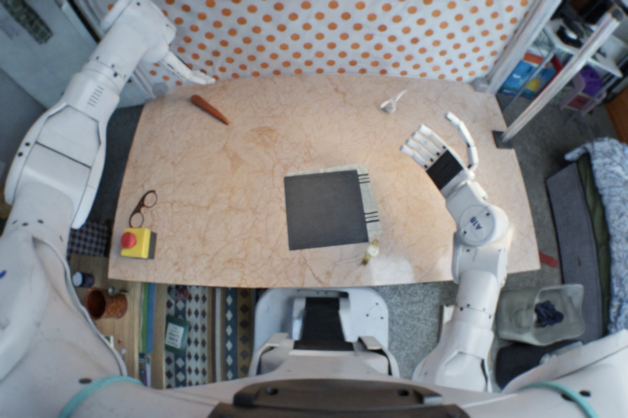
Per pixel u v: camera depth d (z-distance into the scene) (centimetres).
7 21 68.1
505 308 119.7
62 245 22.5
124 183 66.8
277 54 68.8
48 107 149.5
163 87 73.5
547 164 158.3
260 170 67.2
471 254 45.5
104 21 26.9
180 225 63.0
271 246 61.4
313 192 64.9
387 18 56.9
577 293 100.2
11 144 123.7
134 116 172.9
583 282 111.4
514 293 117.5
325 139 69.7
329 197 64.5
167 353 124.7
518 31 52.7
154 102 75.4
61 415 6.4
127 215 63.9
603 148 96.2
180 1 48.7
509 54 59.1
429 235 61.8
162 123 72.6
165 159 68.8
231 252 61.0
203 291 135.5
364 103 73.3
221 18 55.5
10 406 5.7
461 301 42.5
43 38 85.7
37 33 80.4
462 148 69.0
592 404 7.0
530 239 60.9
